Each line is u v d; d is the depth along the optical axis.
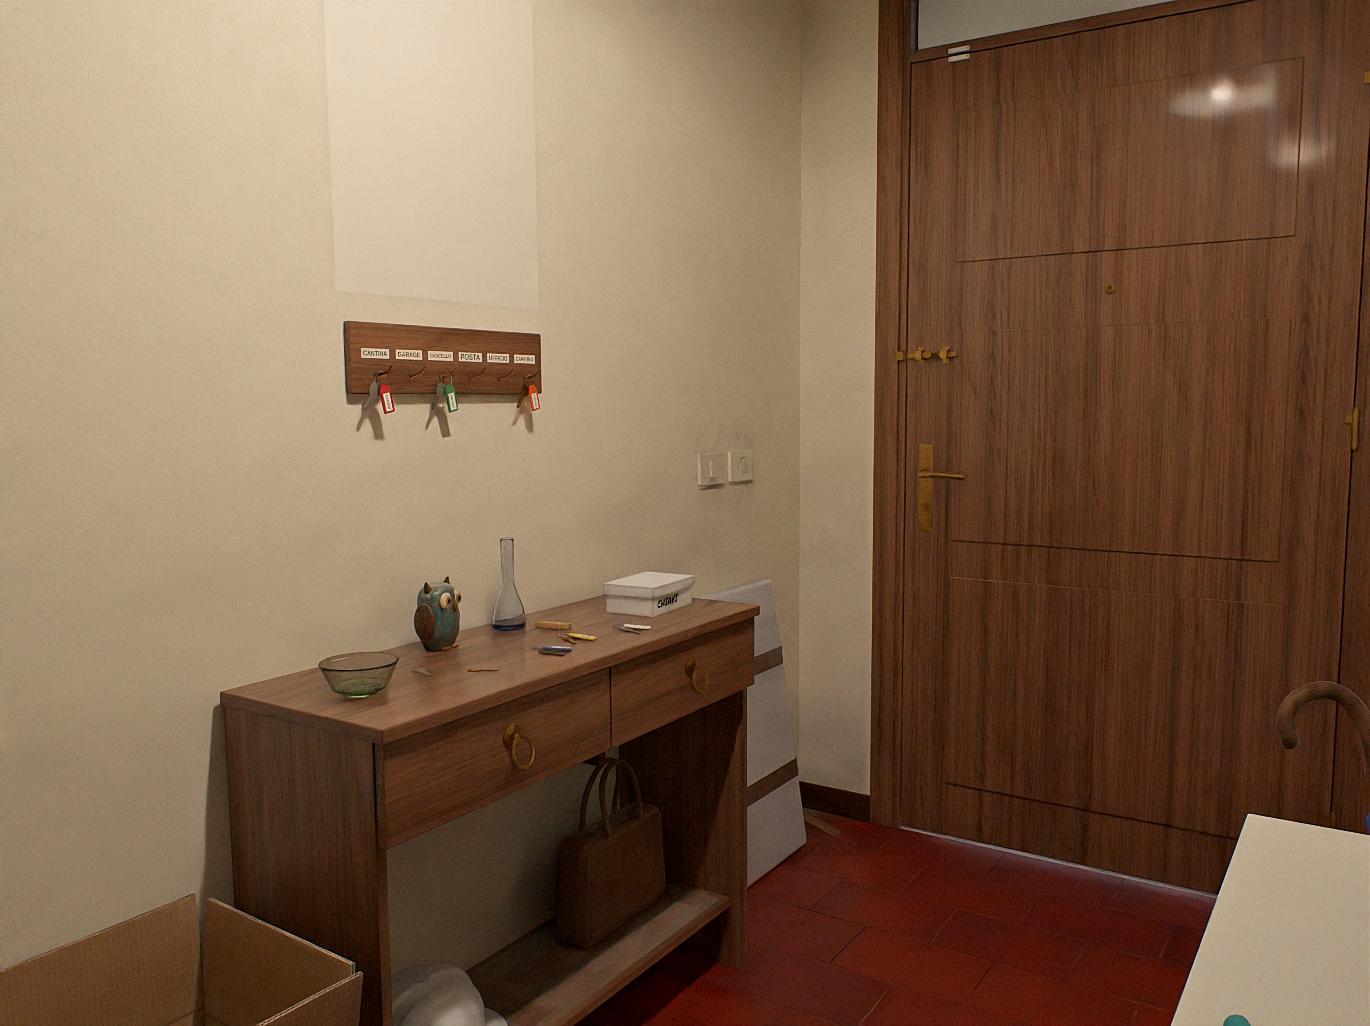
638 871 2.222
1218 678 2.608
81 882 1.472
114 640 1.493
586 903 2.105
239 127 1.611
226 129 1.593
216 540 1.614
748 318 2.888
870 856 2.920
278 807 1.572
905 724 3.073
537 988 1.985
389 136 1.847
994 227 2.801
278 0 1.654
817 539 3.171
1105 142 2.636
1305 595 2.496
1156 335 2.613
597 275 2.340
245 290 1.633
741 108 2.802
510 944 2.146
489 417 2.085
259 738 1.582
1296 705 1.475
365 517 1.846
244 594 1.659
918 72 2.879
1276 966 0.739
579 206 2.278
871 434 3.047
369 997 1.498
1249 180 2.475
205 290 1.579
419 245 1.915
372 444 1.851
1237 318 2.520
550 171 2.196
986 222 2.811
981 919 2.563
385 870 1.476
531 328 2.172
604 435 2.390
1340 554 2.450
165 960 1.542
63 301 1.413
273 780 1.573
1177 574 2.642
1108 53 2.619
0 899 1.386
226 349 1.612
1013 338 2.801
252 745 1.593
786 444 3.105
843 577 3.136
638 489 2.509
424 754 1.499
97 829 1.487
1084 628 2.770
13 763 1.391
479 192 2.032
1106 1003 2.204
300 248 1.710
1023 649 2.862
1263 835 0.959
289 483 1.716
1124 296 2.650
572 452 2.301
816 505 3.162
